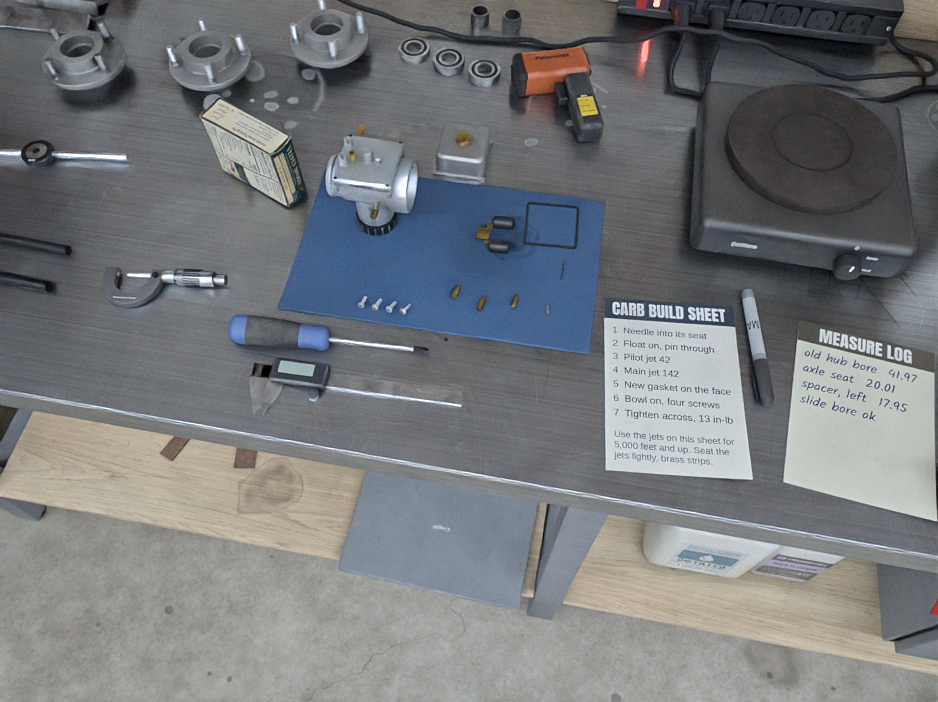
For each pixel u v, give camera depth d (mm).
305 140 952
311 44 990
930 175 929
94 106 980
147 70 1012
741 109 874
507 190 911
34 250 868
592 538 1013
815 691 1475
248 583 1570
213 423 764
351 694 1469
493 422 766
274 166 838
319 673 1487
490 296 836
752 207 824
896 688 1478
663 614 1351
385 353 804
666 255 868
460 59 1009
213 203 902
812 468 743
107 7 1075
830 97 884
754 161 835
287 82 1002
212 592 1561
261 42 1040
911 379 791
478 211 894
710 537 1209
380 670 1490
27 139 951
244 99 987
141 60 1022
